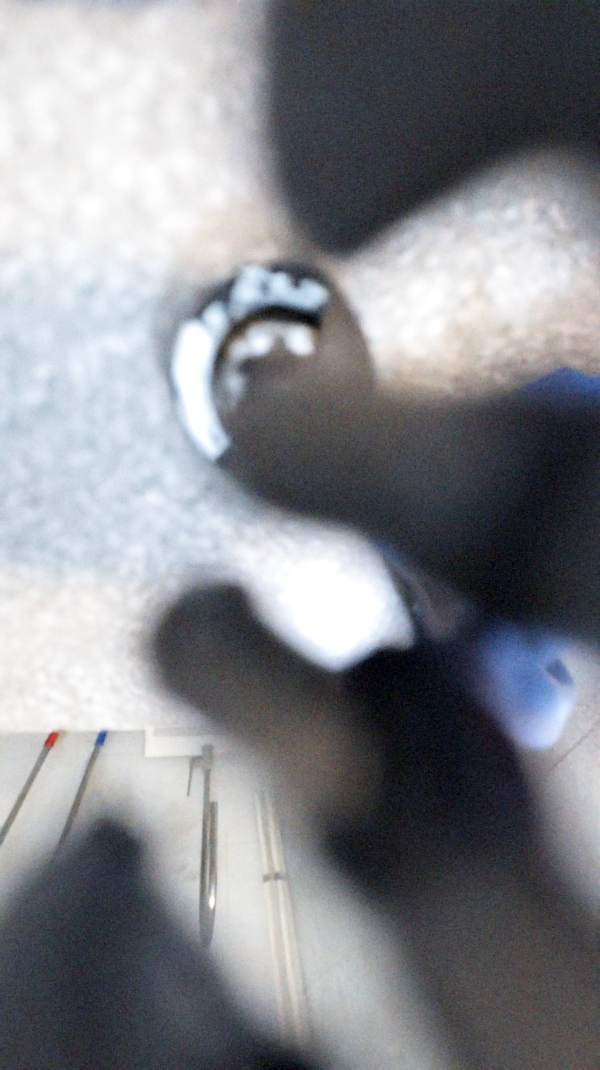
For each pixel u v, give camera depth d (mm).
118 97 56
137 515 93
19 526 87
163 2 52
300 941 707
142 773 994
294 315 79
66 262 65
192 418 77
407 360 90
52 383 74
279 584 116
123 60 54
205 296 66
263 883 795
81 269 66
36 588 96
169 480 91
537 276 87
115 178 61
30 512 86
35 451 80
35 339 69
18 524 87
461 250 80
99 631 108
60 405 76
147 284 70
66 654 110
